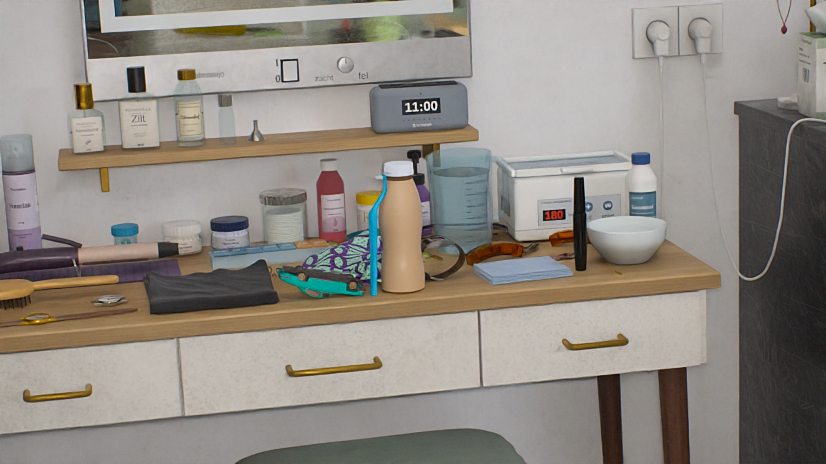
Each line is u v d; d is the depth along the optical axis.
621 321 2.341
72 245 2.457
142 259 2.474
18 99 2.568
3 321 2.242
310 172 2.677
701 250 2.830
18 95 2.567
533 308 2.313
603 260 2.439
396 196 2.269
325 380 2.278
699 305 2.359
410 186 2.276
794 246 2.589
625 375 2.850
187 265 2.520
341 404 2.765
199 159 2.529
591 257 2.460
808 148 2.507
